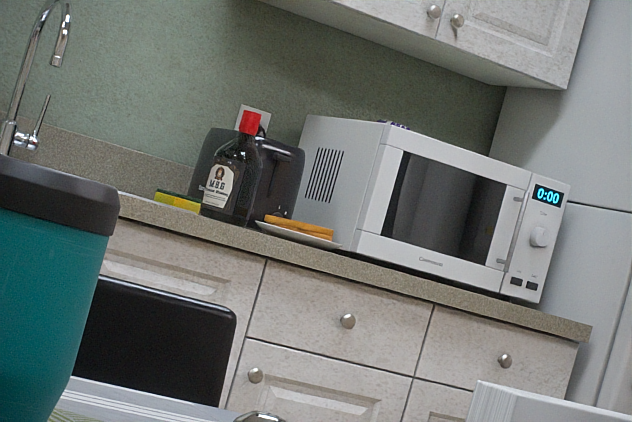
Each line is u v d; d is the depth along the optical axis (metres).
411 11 3.307
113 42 3.339
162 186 3.410
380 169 3.160
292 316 2.925
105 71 3.338
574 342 3.250
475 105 3.794
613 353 3.203
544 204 3.364
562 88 3.523
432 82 3.729
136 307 1.524
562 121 3.561
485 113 3.811
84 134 3.332
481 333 3.134
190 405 1.420
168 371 1.537
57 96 3.294
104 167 3.341
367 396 3.023
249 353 2.891
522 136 3.684
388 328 3.028
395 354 3.042
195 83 3.441
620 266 3.255
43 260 0.658
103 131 3.352
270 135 3.542
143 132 3.396
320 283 2.945
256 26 3.495
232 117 3.492
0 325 0.653
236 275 2.861
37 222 0.655
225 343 1.567
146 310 1.529
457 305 3.068
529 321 3.156
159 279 2.793
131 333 1.521
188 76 3.431
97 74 3.330
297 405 2.953
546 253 3.381
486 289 3.319
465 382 3.129
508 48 3.435
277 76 3.533
